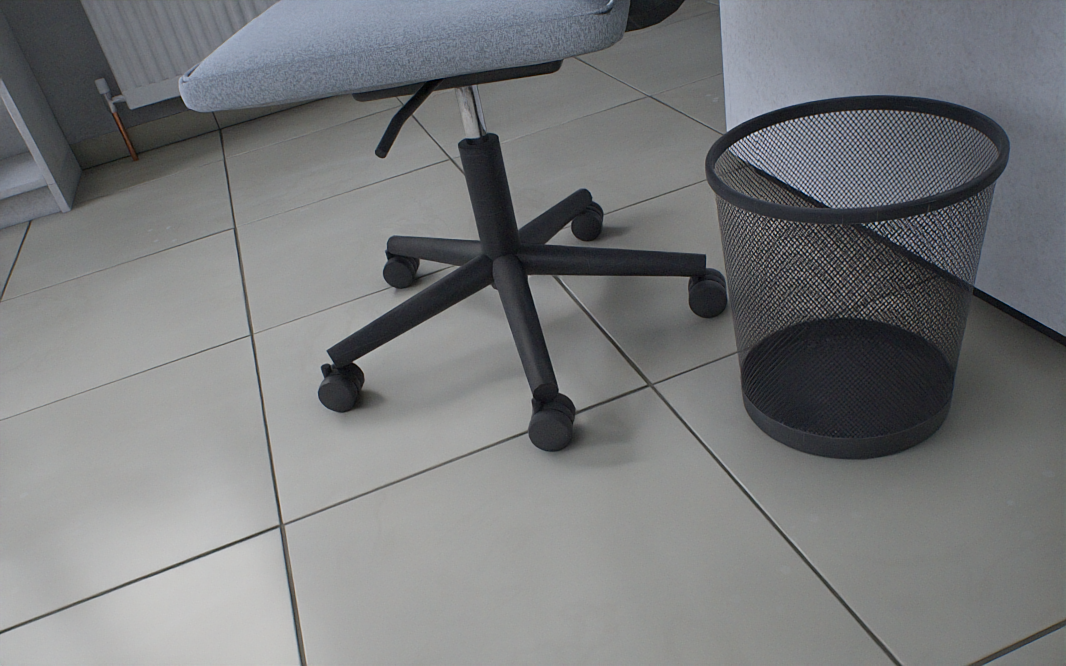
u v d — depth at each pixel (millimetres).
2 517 1069
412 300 1106
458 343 1192
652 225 1366
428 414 1071
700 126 1662
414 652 779
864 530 793
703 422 959
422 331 1238
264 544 935
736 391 992
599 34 733
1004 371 931
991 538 758
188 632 852
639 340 1113
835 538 792
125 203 1955
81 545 995
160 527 993
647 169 1546
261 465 1052
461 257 1184
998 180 926
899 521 793
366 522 933
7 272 1748
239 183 1915
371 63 777
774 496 849
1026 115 863
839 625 717
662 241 1317
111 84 2170
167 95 2132
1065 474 800
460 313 1258
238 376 1235
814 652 701
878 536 784
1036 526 759
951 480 821
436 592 832
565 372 1087
